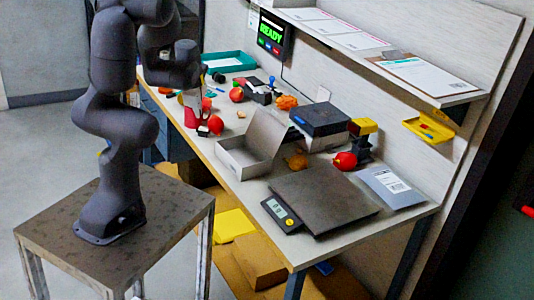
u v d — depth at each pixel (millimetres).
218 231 2275
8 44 3254
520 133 1474
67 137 3262
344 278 2158
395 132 1765
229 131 1905
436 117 1584
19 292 2120
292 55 2255
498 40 1335
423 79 1405
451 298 2011
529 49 1278
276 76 2423
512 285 1736
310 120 1801
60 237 1257
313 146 1814
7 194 2675
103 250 1237
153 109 2232
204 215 1468
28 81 3466
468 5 1394
